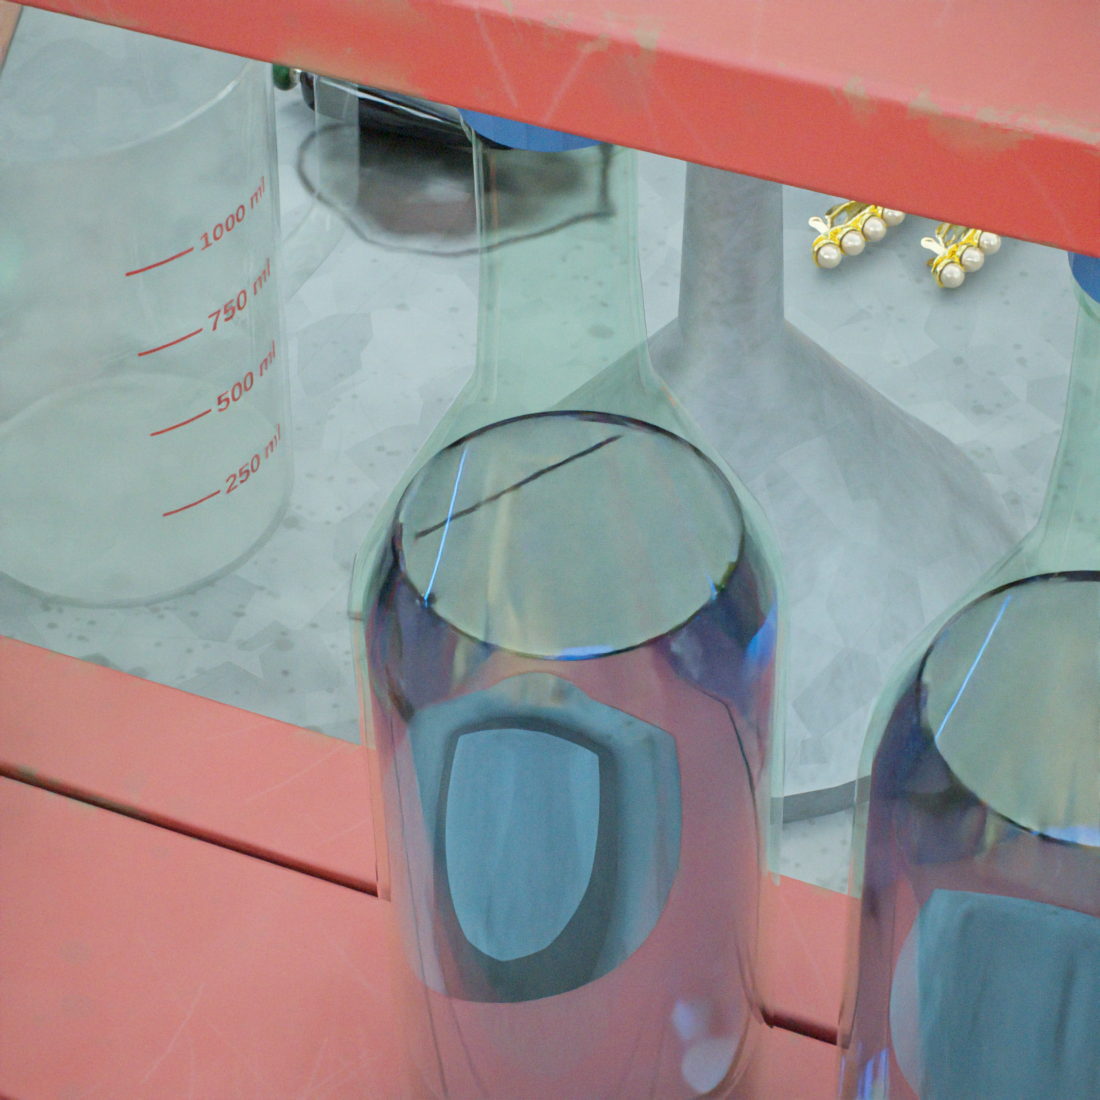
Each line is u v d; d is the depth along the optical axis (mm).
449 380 897
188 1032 685
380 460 873
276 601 832
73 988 695
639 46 339
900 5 341
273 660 816
